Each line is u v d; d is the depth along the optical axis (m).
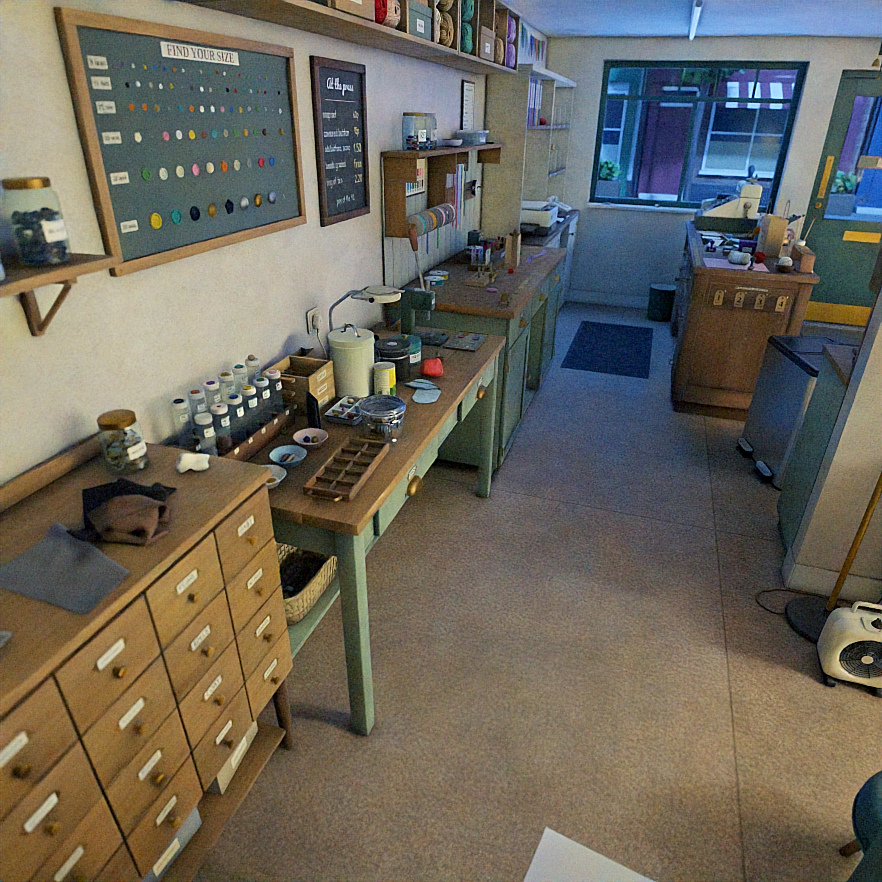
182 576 1.134
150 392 1.562
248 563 1.346
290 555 2.237
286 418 1.847
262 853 1.529
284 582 2.118
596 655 2.126
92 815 1.002
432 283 3.046
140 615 1.043
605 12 4.029
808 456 2.461
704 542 2.705
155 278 1.513
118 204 1.356
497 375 2.844
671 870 1.501
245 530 1.311
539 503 2.969
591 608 2.333
